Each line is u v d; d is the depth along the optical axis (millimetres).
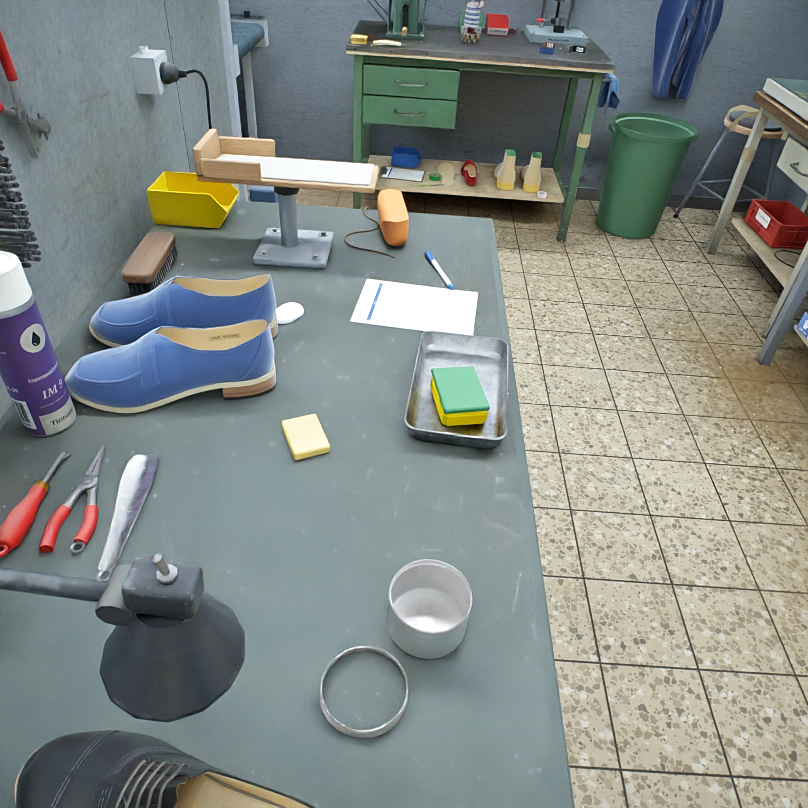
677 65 3308
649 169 3216
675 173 3277
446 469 842
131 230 1339
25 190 963
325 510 778
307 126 3680
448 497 805
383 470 834
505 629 669
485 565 729
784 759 1443
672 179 3293
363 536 751
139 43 1306
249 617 663
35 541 719
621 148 3243
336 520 767
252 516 764
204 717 584
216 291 1038
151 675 369
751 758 1441
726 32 3272
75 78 1077
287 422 873
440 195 3800
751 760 1438
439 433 853
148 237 1194
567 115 3480
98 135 1170
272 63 3472
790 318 2494
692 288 3107
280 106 3615
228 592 684
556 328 2764
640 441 2241
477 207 3697
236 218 1377
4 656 616
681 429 2302
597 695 1537
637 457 2178
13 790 528
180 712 379
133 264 1115
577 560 1838
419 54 2836
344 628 660
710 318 2902
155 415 889
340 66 3467
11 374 775
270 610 671
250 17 3230
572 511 1978
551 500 2008
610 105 3016
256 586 692
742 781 1403
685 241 3510
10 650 621
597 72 2880
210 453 840
